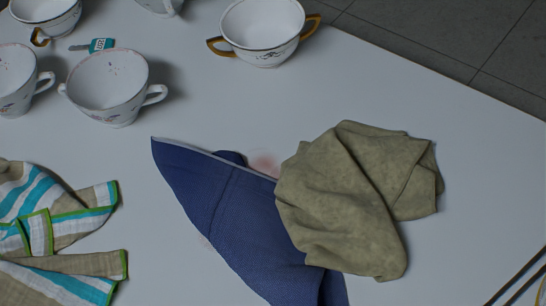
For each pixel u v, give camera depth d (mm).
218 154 776
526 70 1824
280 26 887
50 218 757
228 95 851
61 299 702
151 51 911
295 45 847
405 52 1907
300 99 834
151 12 957
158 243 739
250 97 845
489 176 742
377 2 2036
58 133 845
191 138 818
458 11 1980
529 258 680
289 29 880
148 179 790
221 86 861
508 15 1951
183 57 898
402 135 765
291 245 711
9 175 795
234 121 826
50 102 878
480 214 716
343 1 2054
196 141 814
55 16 893
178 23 937
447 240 703
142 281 714
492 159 755
